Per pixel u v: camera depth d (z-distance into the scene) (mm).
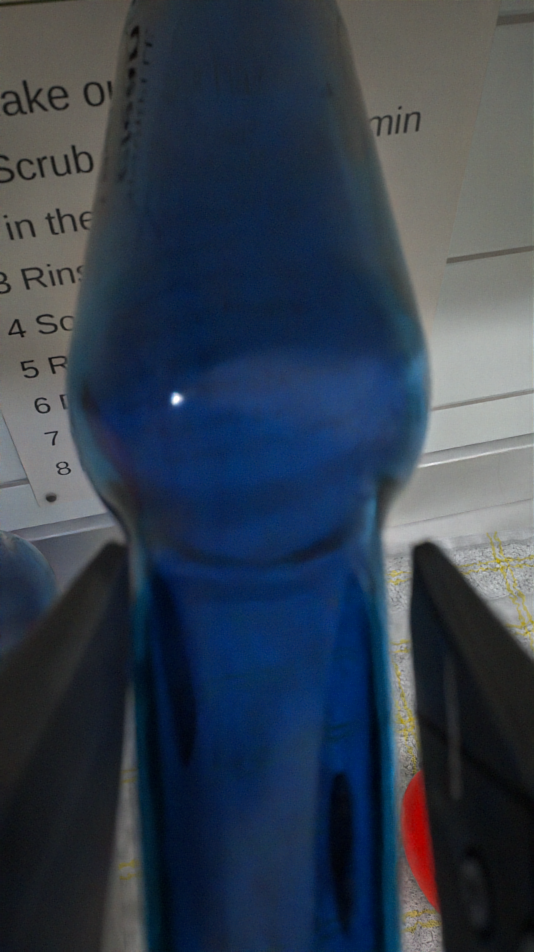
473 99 289
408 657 440
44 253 296
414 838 341
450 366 405
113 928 359
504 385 428
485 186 323
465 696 71
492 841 65
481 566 478
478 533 498
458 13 263
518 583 470
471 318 381
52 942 66
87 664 74
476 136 304
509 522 504
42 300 312
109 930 359
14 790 57
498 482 489
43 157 268
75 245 297
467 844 72
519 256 357
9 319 316
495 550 485
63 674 69
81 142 267
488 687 67
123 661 90
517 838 59
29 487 401
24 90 250
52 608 78
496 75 286
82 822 74
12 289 305
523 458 474
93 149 270
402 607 460
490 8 264
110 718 83
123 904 362
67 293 313
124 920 358
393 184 309
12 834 56
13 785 56
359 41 262
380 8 256
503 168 318
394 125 289
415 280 350
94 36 242
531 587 469
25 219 284
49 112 257
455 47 272
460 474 471
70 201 283
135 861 374
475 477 478
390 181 308
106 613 81
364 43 263
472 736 70
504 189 326
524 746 60
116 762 86
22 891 58
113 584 85
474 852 69
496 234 344
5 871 55
